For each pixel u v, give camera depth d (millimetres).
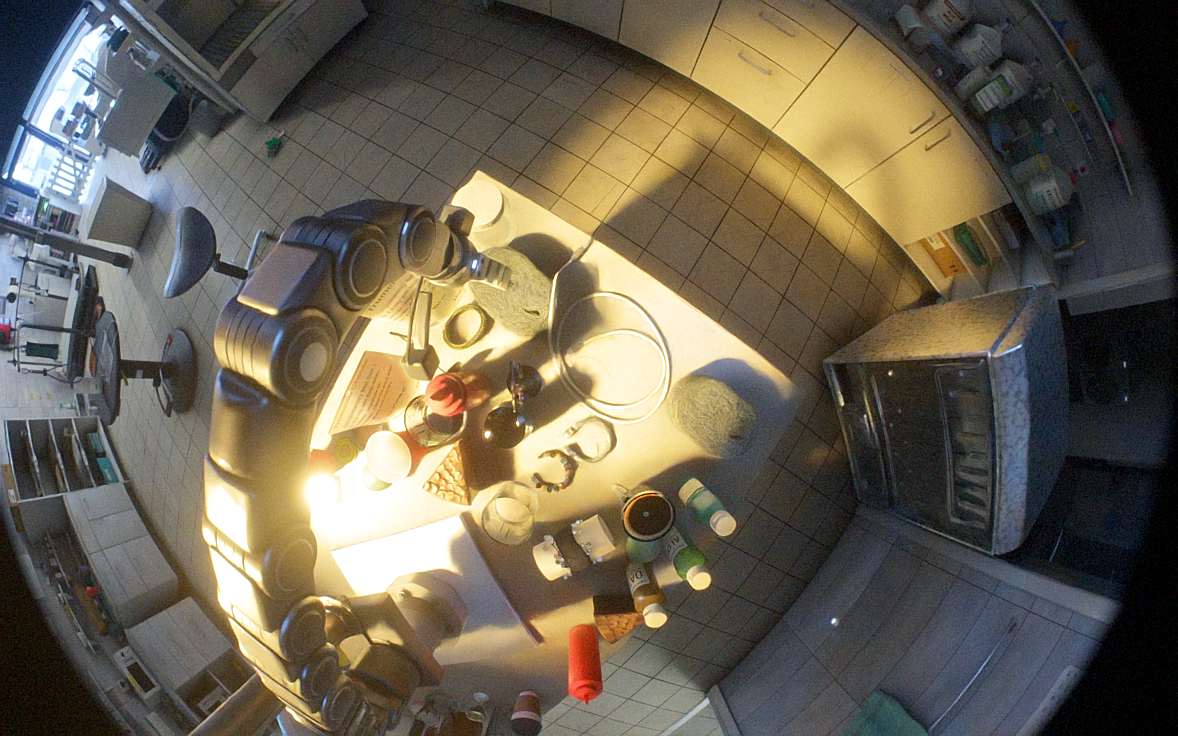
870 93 849
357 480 582
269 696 162
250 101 1186
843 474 1394
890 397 1021
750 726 912
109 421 712
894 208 1211
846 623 982
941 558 766
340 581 563
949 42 582
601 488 592
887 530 1126
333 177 1439
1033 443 444
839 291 1452
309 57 1338
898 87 734
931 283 1371
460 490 522
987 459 588
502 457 592
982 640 358
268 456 118
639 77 1504
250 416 112
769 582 1353
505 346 605
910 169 979
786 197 1476
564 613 573
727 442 550
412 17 1523
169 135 1347
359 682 287
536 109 1478
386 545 559
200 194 1423
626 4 1140
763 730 842
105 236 992
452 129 1464
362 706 182
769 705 946
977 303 827
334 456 578
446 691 548
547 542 541
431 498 584
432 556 560
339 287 149
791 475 1390
